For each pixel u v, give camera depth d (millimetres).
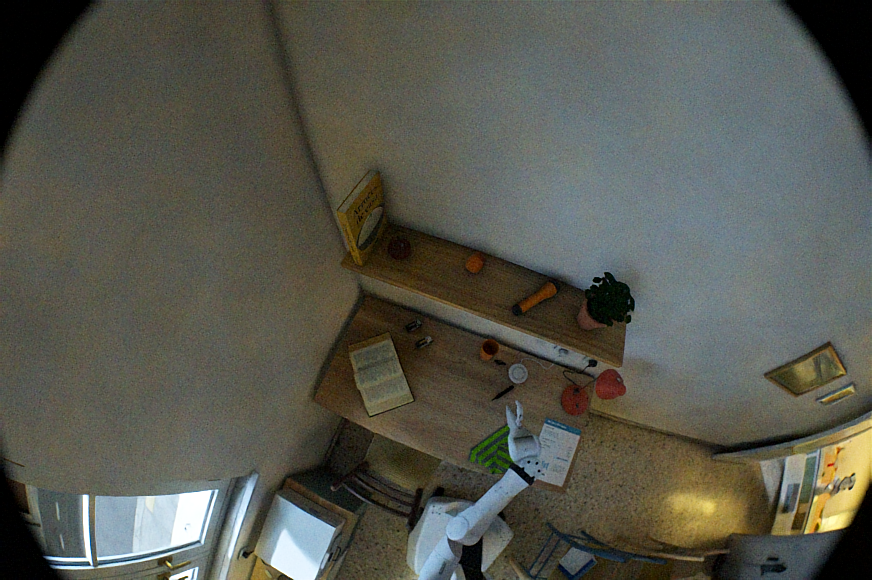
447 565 643
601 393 987
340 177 783
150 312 387
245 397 789
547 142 475
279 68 443
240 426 785
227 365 676
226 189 493
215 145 408
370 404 1237
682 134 314
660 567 1012
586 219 597
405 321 1447
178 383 497
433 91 460
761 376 681
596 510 1629
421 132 562
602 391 979
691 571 1166
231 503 814
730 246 422
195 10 160
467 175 630
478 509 761
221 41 265
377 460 1420
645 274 647
